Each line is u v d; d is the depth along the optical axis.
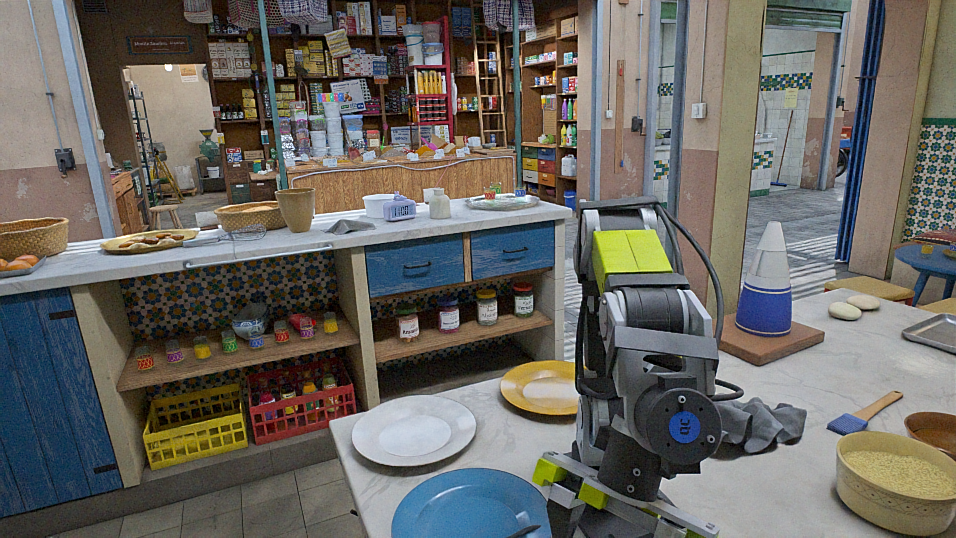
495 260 2.271
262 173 5.693
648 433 0.400
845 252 4.436
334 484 2.041
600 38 5.886
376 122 7.852
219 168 10.955
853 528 0.640
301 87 7.014
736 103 2.979
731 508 0.685
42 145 4.156
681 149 3.254
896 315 1.264
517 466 0.788
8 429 1.672
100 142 4.444
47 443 1.729
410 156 5.599
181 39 6.603
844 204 4.358
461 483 0.734
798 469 0.751
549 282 2.471
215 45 6.524
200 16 5.298
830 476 0.733
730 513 0.677
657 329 0.471
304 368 2.402
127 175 5.634
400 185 5.465
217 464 1.994
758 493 0.709
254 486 2.043
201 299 2.233
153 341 2.165
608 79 6.168
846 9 7.323
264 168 7.072
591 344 0.655
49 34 4.006
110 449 1.816
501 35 8.330
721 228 3.165
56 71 4.081
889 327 1.200
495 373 2.604
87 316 1.693
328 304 2.465
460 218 2.212
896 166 3.843
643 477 0.461
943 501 0.594
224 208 2.183
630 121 6.436
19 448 1.698
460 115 8.357
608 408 0.642
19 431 1.687
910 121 3.713
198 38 6.688
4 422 1.663
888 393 0.917
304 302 2.417
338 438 0.874
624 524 0.656
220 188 11.053
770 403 0.921
